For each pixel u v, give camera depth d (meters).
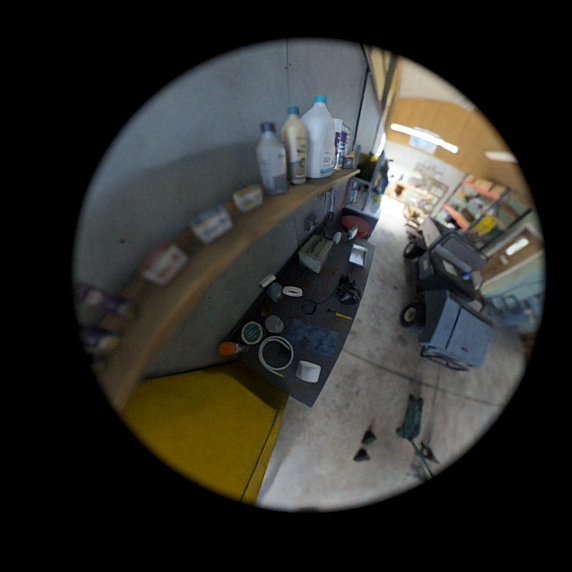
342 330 0.646
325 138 0.247
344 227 1.291
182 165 0.124
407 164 3.160
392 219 3.179
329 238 1.053
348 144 0.685
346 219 1.313
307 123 0.210
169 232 0.166
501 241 1.135
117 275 0.087
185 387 0.230
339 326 0.659
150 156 0.069
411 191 3.542
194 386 0.263
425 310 1.121
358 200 1.649
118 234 0.075
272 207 0.219
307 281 0.824
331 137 0.258
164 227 0.152
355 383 1.068
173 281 0.118
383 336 1.374
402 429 0.619
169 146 0.084
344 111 0.388
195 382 0.283
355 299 0.723
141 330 0.074
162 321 0.087
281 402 0.511
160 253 0.094
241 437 0.188
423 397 0.835
